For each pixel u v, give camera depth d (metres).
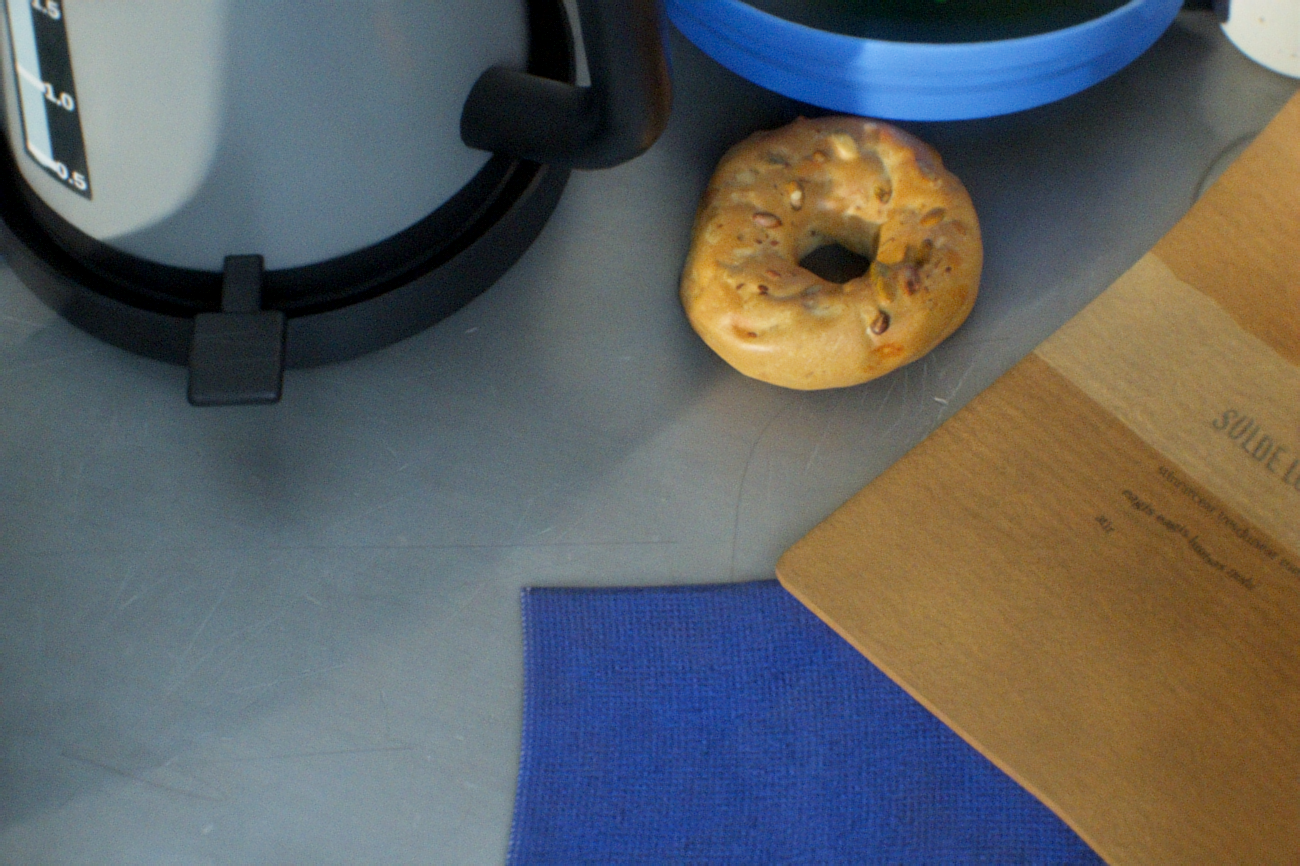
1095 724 0.885
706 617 0.919
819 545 0.924
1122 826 0.869
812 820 0.884
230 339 0.929
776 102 1.020
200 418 0.965
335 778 0.898
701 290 0.955
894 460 0.946
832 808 0.886
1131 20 0.969
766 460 0.948
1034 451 0.940
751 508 0.940
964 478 0.935
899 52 0.954
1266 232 0.967
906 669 0.899
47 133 0.936
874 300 0.941
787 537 0.934
